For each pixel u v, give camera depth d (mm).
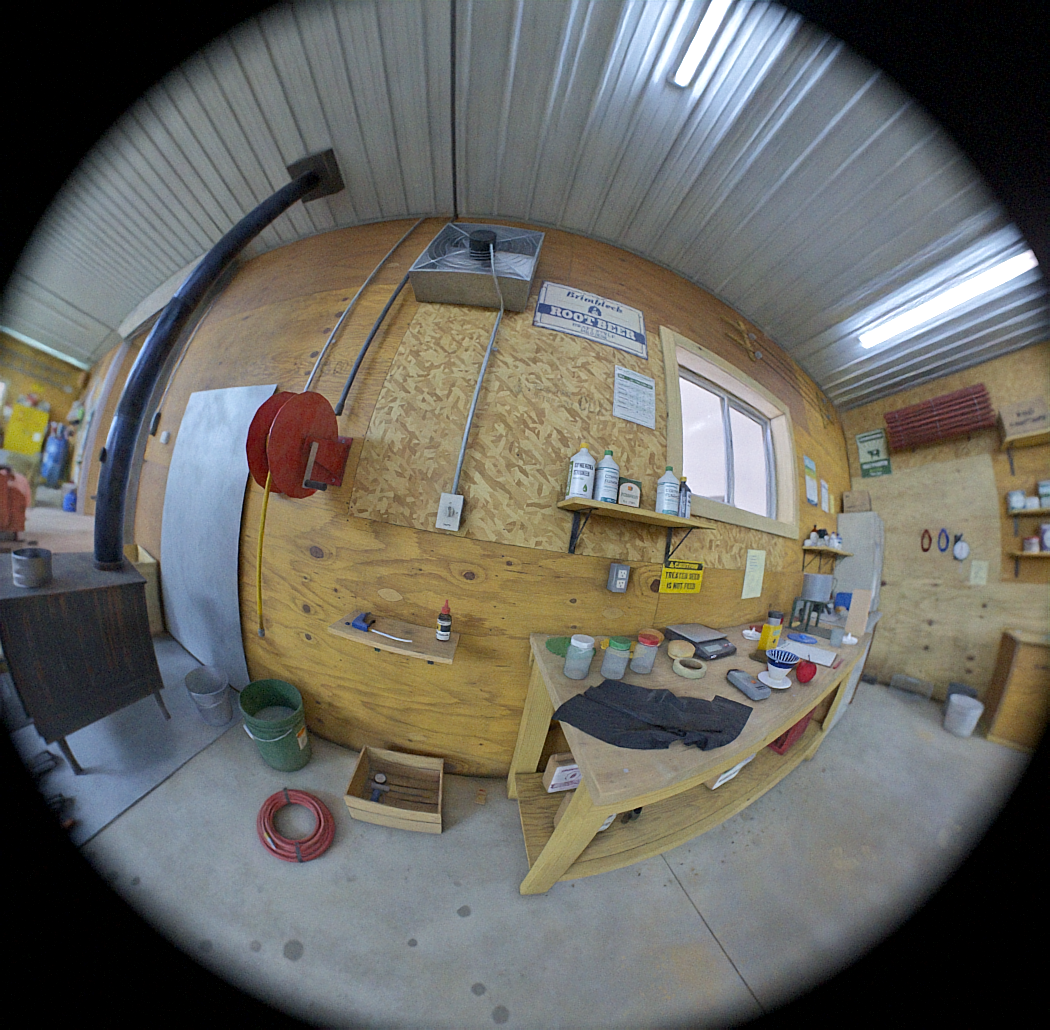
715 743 256
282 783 305
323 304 842
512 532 894
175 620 496
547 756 827
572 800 274
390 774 631
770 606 1075
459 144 437
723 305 1268
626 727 361
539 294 1000
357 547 809
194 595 573
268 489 494
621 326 1048
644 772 235
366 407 851
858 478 1386
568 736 362
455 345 921
